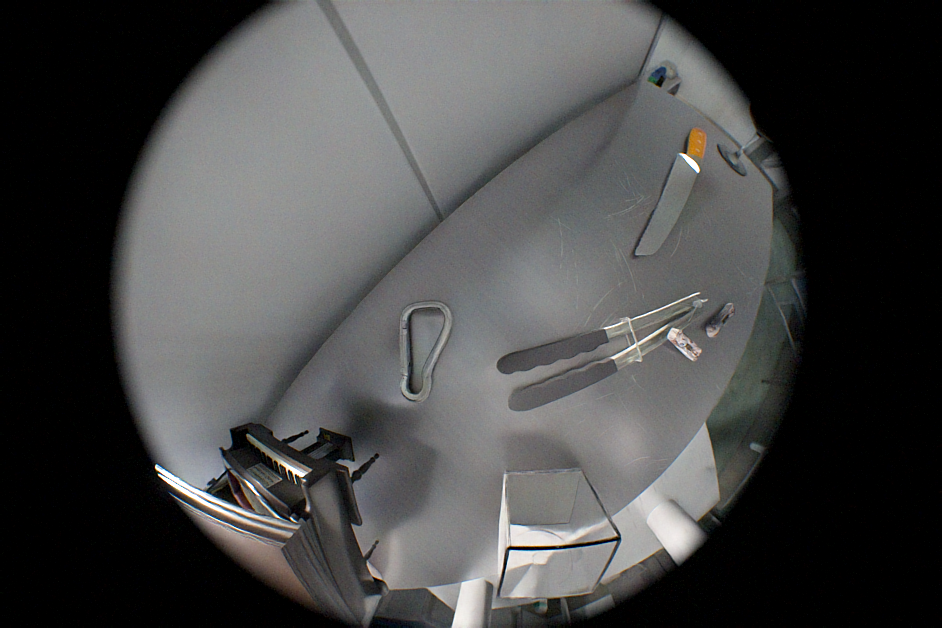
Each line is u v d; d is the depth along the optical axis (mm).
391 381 168
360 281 194
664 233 129
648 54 125
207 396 103
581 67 123
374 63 57
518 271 163
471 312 165
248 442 100
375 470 153
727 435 528
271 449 97
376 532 135
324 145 78
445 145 134
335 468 93
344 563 56
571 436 126
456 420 149
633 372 124
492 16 55
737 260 102
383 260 197
